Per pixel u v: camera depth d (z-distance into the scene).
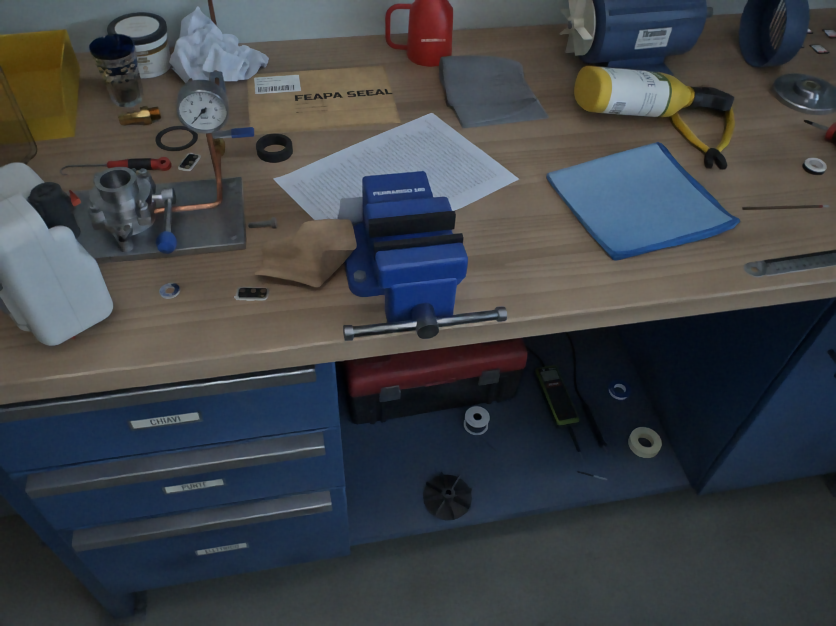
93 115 1.115
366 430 1.589
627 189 1.036
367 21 1.292
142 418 0.923
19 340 0.823
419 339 0.865
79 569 1.266
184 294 0.879
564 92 1.210
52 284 0.737
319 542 1.325
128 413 0.909
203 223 0.946
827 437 1.404
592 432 1.609
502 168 1.065
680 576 1.583
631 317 0.915
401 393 1.528
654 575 1.582
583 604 1.534
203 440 0.989
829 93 1.221
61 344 0.822
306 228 0.879
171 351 0.821
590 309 0.889
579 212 0.997
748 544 1.638
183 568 1.299
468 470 1.534
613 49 1.184
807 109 1.190
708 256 0.960
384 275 0.756
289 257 0.900
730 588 1.569
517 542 1.619
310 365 0.876
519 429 1.606
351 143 1.093
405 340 0.861
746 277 0.936
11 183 0.726
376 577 1.555
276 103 1.149
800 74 1.259
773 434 1.343
